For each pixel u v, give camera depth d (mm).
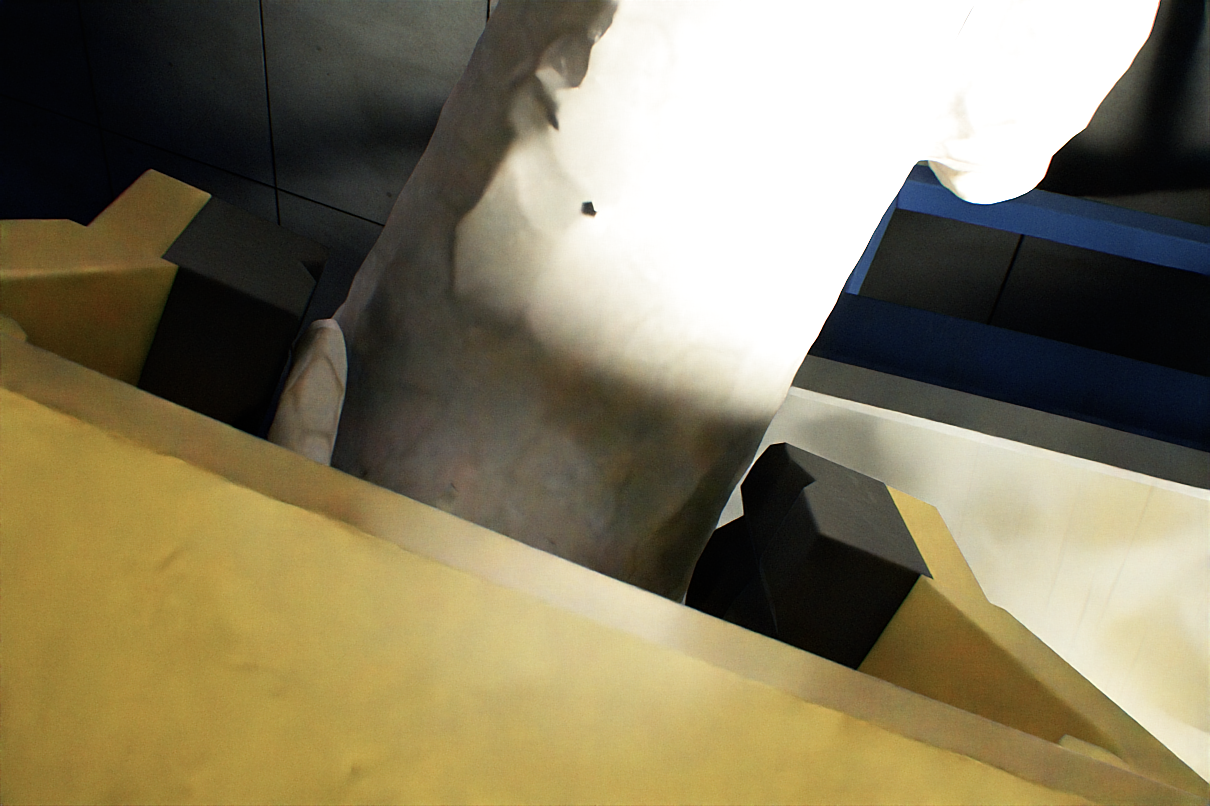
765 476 101
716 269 90
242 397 81
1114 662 327
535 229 90
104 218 78
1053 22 85
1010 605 329
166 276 76
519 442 91
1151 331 1263
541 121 89
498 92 91
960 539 322
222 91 1583
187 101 1620
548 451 92
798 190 88
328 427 77
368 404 98
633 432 94
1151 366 317
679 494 99
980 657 84
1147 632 315
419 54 1422
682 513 100
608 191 88
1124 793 54
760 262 90
